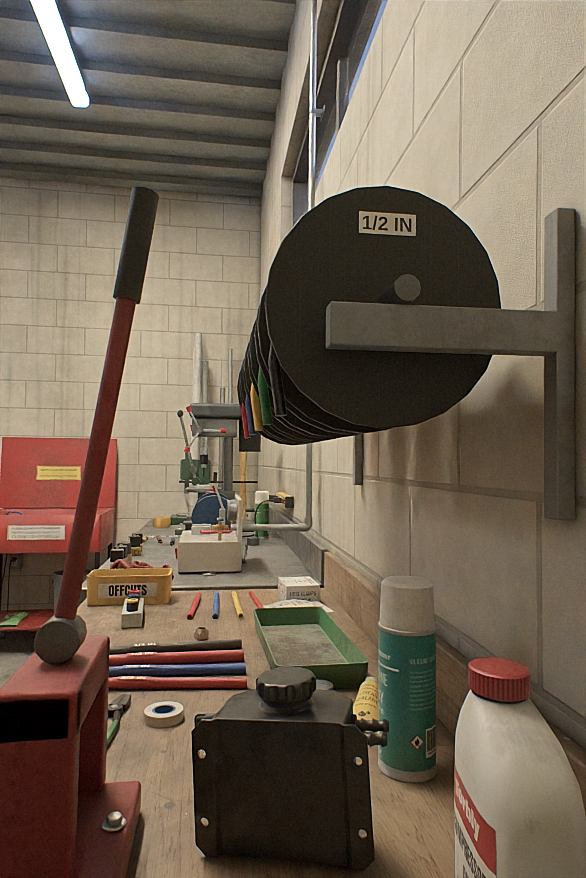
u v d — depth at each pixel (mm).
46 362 4347
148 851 538
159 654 1013
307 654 1065
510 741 370
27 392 4323
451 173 873
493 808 350
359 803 503
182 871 512
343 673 915
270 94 3302
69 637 511
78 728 465
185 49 2959
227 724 535
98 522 3767
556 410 562
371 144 1329
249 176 4236
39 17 2654
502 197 717
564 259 566
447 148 891
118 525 4382
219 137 3812
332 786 513
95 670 528
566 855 337
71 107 3455
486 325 554
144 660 1003
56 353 4359
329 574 1575
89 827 523
